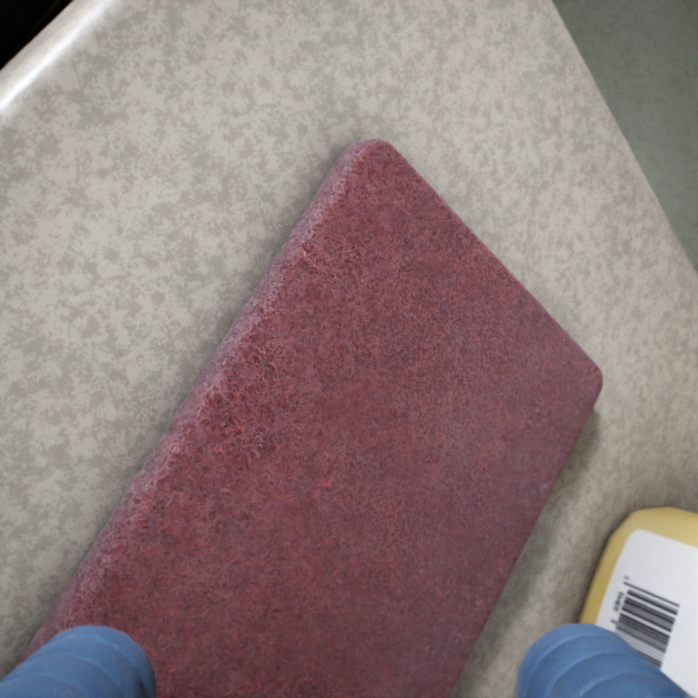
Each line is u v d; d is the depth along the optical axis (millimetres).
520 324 190
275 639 160
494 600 197
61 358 138
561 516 223
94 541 145
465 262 177
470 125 185
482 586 194
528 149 197
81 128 135
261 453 153
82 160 136
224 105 149
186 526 145
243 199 154
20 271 132
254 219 156
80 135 135
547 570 222
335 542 166
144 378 147
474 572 192
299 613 163
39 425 137
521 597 217
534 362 195
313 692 167
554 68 199
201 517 147
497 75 188
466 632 193
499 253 196
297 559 161
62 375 138
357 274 161
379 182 161
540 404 198
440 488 181
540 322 194
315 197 160
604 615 224
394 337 168
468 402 183
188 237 148
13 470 135
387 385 169
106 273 140
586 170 211
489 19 185
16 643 139
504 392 190
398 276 167
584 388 207
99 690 80
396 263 166
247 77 151
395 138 173
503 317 186
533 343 193
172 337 149
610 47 676
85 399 141
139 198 142
